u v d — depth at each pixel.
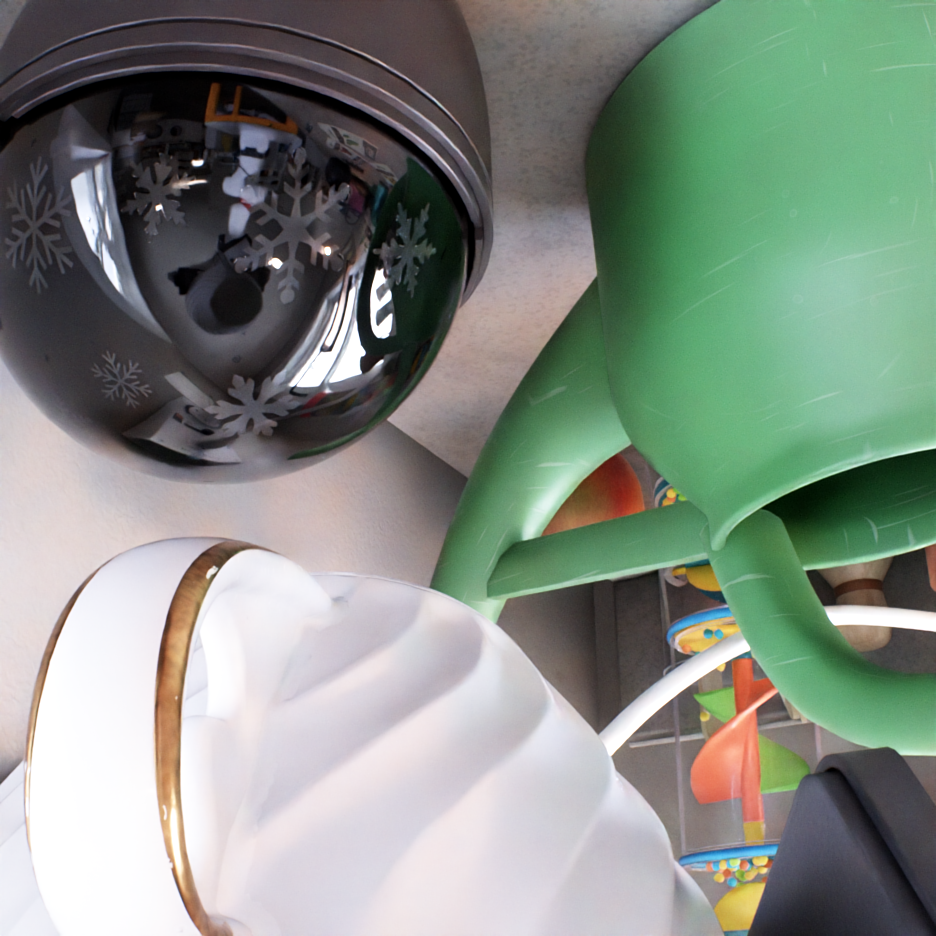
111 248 0.182
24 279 0.189
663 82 0.270
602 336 0.304
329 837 0.068
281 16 0.188
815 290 0.222
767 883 0.085
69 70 0.184
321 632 0.094
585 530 0.314
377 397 0.217
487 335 0.417
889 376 0.217
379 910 0.062
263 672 0.078
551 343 0.327
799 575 0.258
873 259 0.215
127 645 0.050
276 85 0.187
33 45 0.192
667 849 0.086
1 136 0.196
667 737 0.637
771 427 0.234
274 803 0.070
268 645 0.080
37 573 0.315
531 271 0.379
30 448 0.323
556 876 0.070
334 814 0.070
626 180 0.278
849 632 0.533
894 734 0.212
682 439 0.257
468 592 0.339
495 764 0.079
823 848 0.076
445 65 0.213
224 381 0.194
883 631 0.529
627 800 0.092
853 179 0.220
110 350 0.189
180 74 0.183
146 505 0.364
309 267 0.190
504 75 0.293
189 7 0.184
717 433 0.246
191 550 0.060
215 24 0.183
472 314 0.404
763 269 0.230
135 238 0.181
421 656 0.094
